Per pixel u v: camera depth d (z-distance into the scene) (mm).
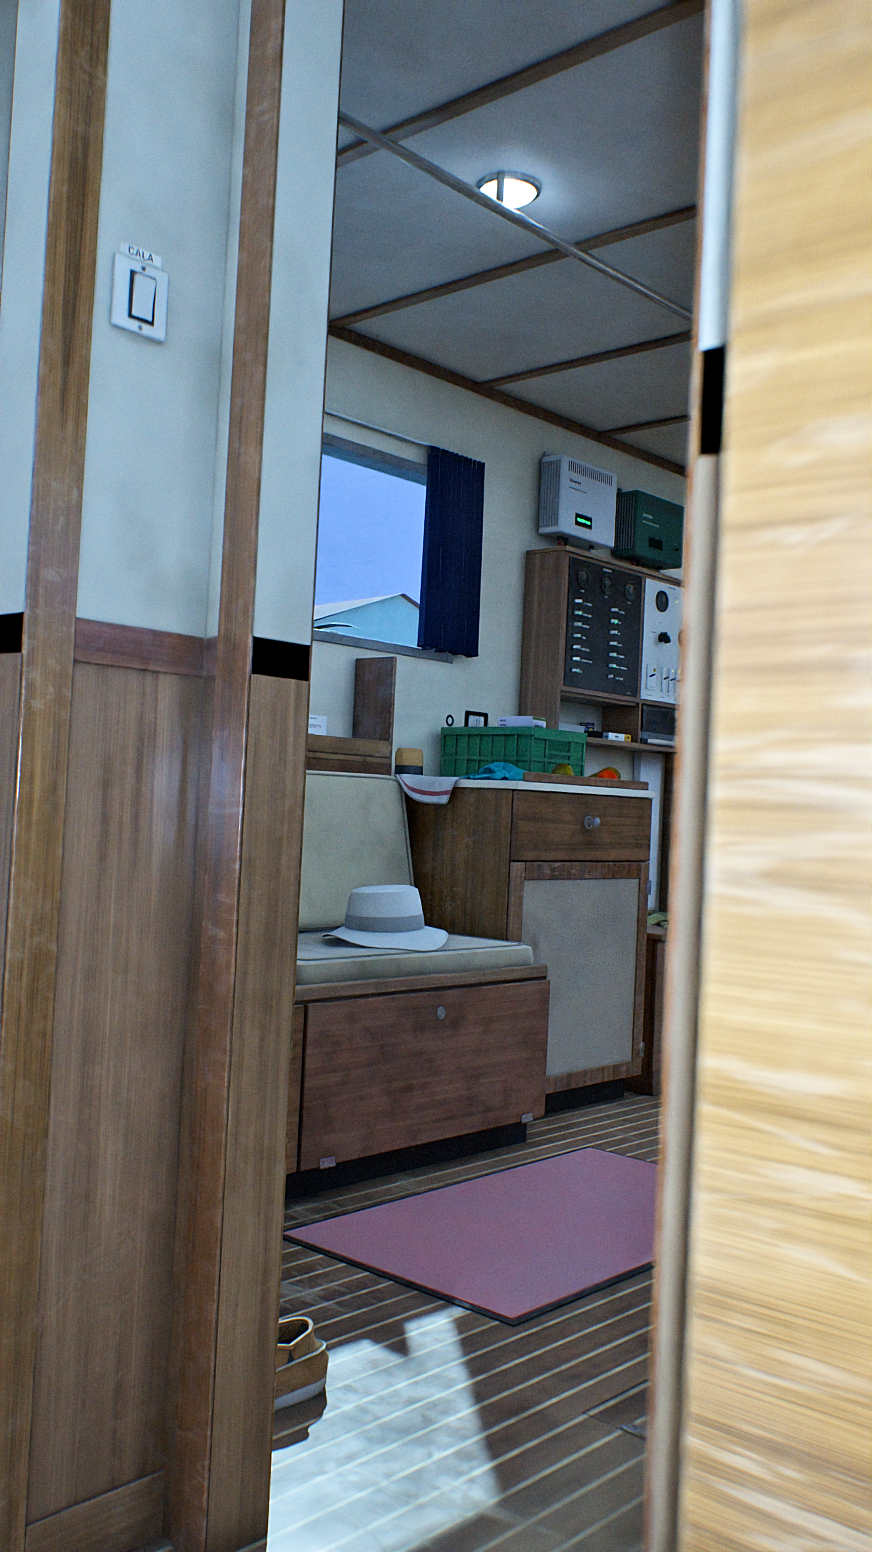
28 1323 1284
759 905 330
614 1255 2355
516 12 2132
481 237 2980
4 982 1264
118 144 1345
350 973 2697
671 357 3697
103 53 1325
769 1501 320
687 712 474
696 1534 331
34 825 1281
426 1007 2813
